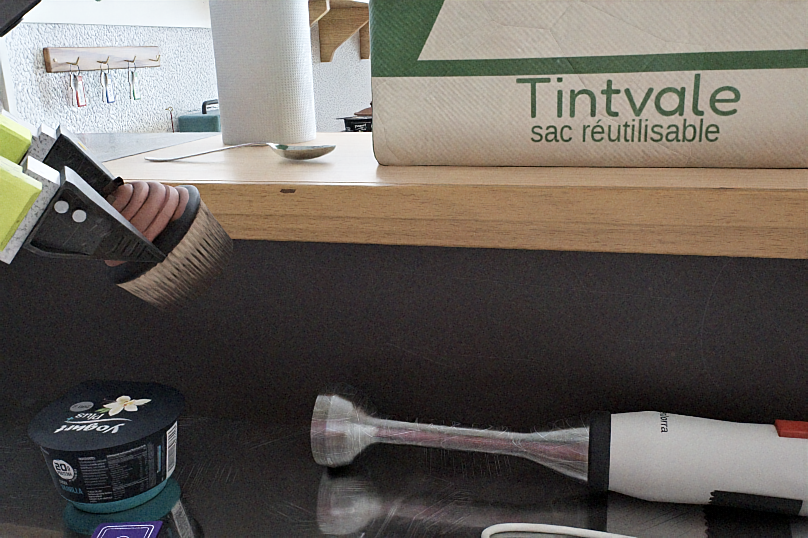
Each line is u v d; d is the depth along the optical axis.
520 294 0.562
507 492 0.539
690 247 0.507
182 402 0.559
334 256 0.593
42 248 0.324
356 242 0.569
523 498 0.531
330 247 0.592
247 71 0.786
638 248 0.516
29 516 0.530
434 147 0.621
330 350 0.617
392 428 0.556
